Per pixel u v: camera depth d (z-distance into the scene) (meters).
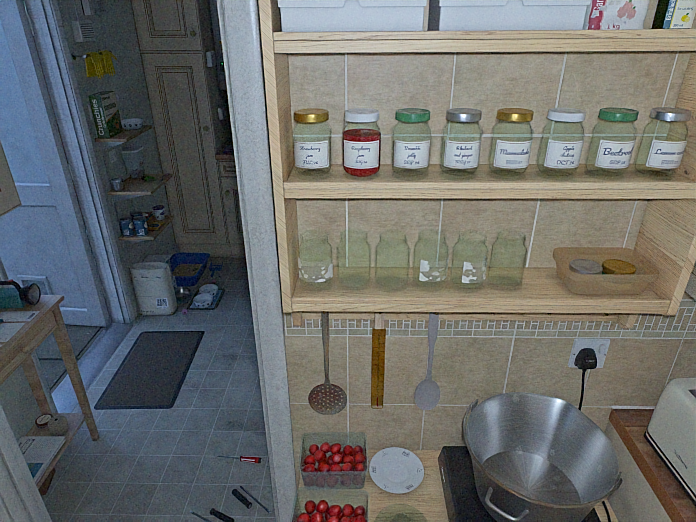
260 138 0.965
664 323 1.161
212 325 3.222
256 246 1.080
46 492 2.095
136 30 3.290
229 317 3.305
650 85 0.920
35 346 1.897
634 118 0.844
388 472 1.287
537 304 0.953
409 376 1.253
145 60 3.374
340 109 0.953
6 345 1.724
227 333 3.139
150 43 3.323
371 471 1.275
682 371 1.225
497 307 0.958
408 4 0.731
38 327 1.911
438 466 1.310
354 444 1.369
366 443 1.366
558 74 0.915
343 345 1.213
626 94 0.928
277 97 0.790
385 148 0.986
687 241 0.897
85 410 2.258
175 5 3.215
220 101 3.767
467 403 1.290
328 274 0.999
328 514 1.154
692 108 0.885
